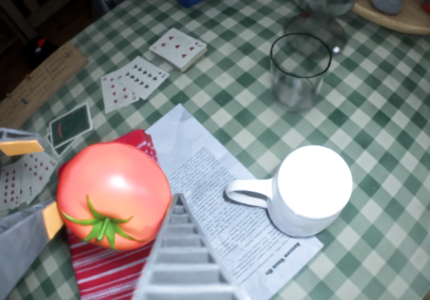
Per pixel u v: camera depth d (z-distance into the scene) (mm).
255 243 345
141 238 129
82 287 331
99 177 112
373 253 319
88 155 118
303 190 222
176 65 461
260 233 350
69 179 114
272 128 406
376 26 467
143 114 444
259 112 419
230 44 482
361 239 328
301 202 219
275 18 498
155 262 76
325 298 306
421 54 431
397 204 338
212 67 465
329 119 401
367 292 300
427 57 427
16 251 91
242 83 444
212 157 399
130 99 459
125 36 529
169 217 109
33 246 104
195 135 417
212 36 496
